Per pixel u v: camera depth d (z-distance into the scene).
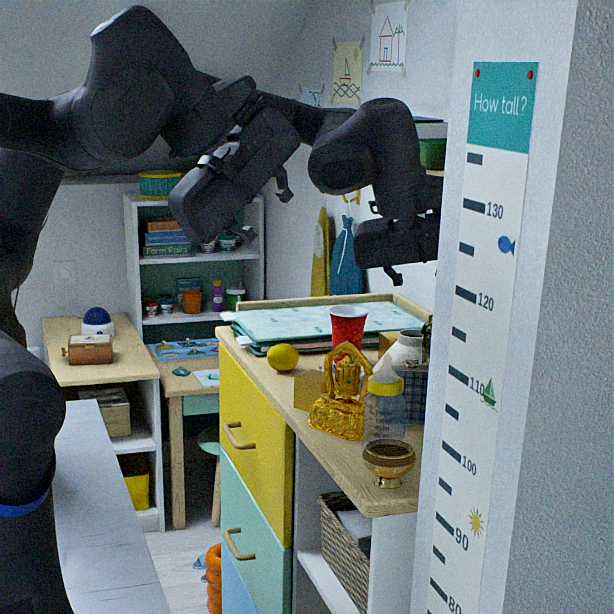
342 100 2.426
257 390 1.769
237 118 1.166
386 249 1.540
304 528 1.667
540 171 0.880
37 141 1.098
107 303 3.416
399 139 1.392
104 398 2.927
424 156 1.676
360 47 2.274
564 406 0.956
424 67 1.954
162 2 2.475
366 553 1.537
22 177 1.478
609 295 0.920
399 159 1.408
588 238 0.890
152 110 1.043
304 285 2.896
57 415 0.956
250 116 1.176
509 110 0.920
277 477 1.687
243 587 2.060
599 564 1.051
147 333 3.479
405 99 2.059
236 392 1.942
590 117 0.844
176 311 3.357
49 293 3.345
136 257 3.147
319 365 1.815
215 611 2.499
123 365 2.827
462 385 1.075
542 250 0.889
